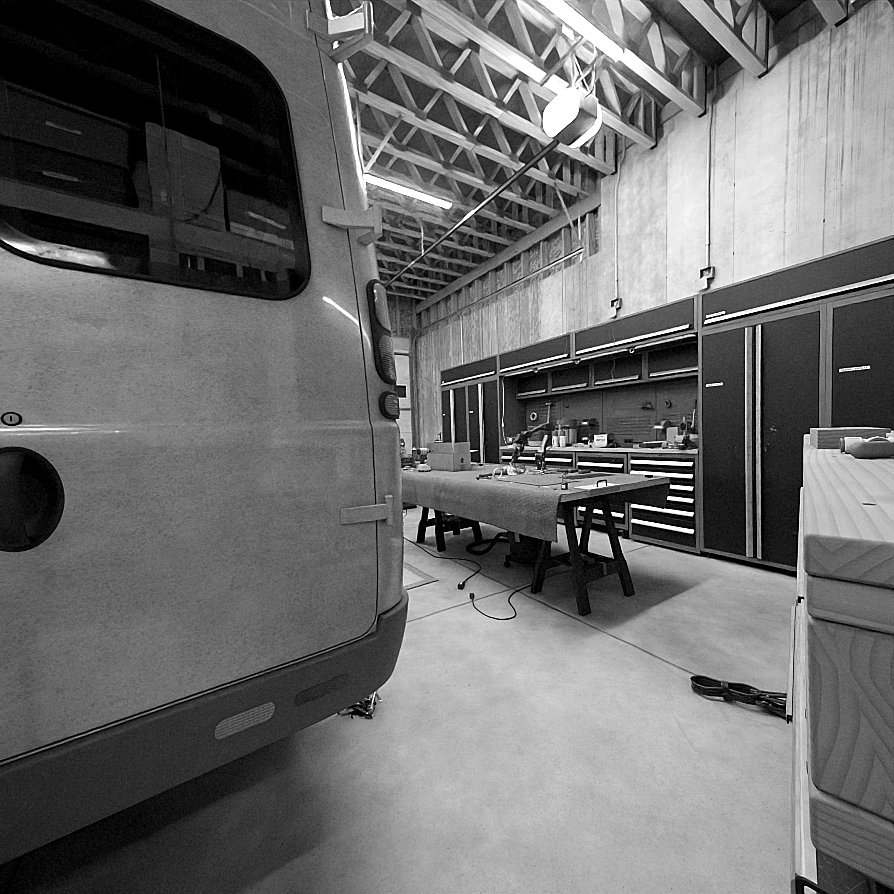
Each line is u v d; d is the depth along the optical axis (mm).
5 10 1404
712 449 3384
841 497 294
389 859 1116
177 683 891
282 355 1017
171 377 889
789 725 1560
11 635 754
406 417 8856
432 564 3542
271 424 997
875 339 2575
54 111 1806
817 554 201
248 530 964
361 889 1048
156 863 1139
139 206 2502
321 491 1063
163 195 2346
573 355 4551
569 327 5325
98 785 810
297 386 1036
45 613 777
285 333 1022
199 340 918
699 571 3177
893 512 244
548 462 4959
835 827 204
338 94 1167
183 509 893
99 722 822
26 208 2492
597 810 1234
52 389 787
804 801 275
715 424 3355
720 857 1101
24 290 770
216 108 1754
